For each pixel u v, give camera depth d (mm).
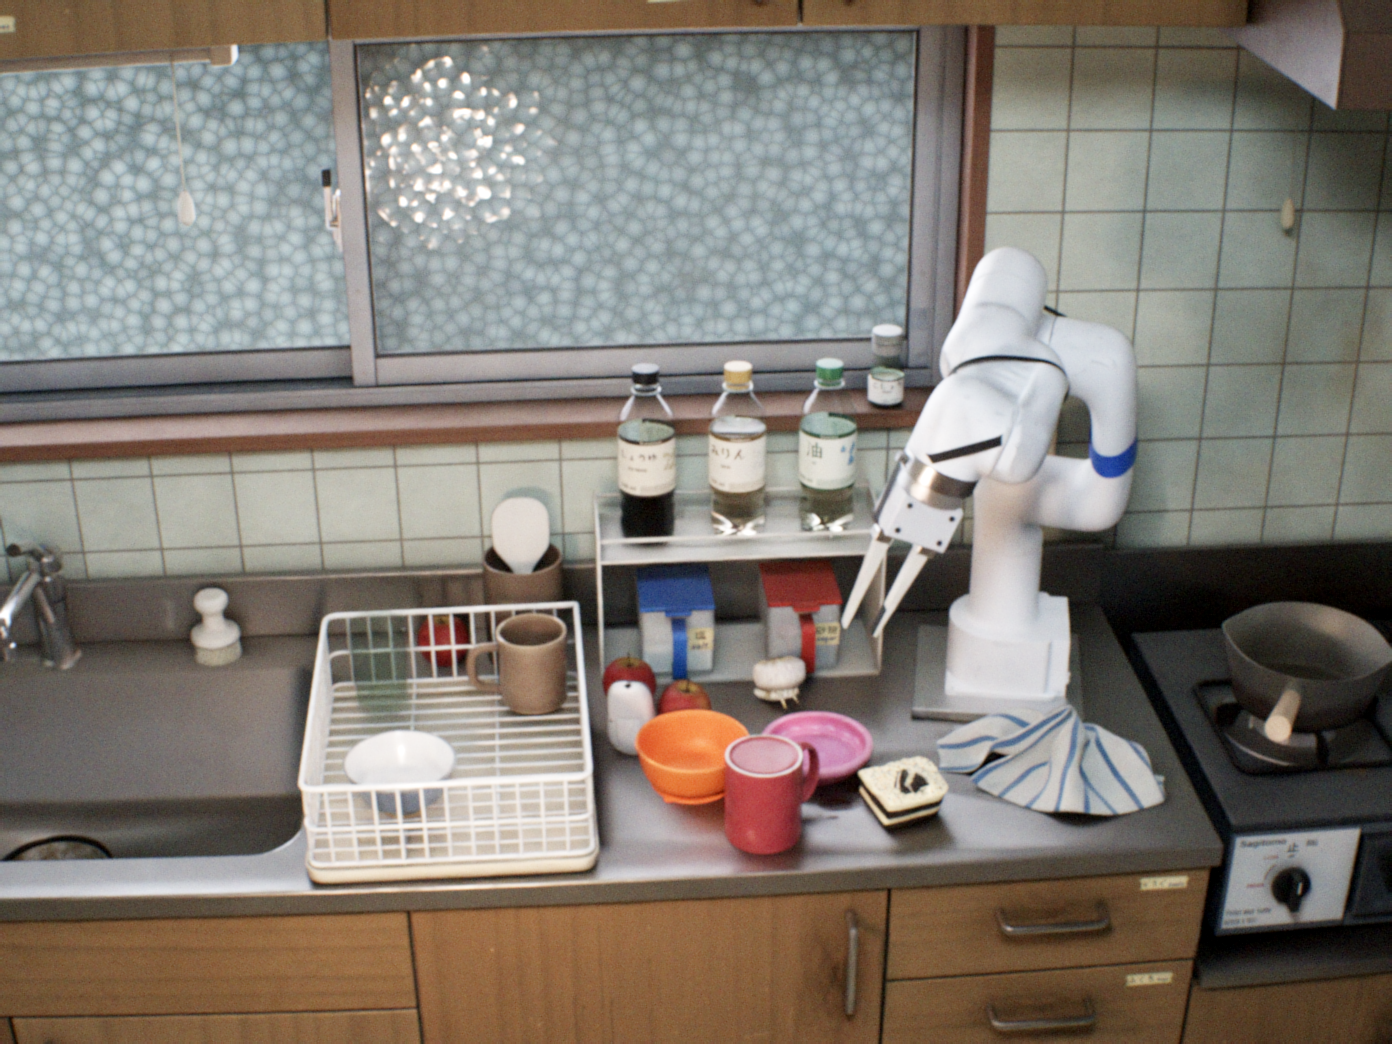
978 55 2194
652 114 2275
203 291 2363
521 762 2182
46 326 2366
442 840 2049
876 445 2408
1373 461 2472
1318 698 2129
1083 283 2332
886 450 2412
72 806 2418
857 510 2376
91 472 2343
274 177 2306
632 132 2283
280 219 2331
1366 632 2229
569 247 2341
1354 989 2161
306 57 2244
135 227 2319
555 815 2090
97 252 2329
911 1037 2135
